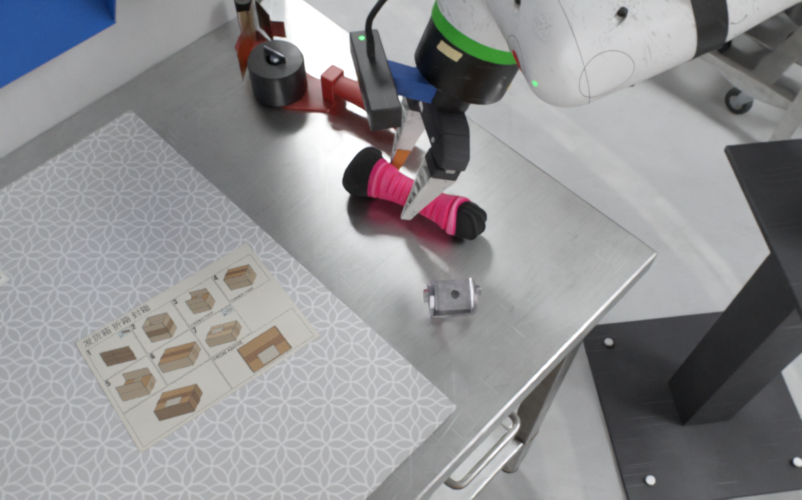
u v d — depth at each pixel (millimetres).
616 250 875
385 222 894
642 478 1525
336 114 984
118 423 761
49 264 859
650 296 1761
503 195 916
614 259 869
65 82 944
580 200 913
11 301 833
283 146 954
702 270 1800
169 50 1034
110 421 762
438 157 767
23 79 899
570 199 914
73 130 966
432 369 795
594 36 548
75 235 880
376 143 958
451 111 778
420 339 814
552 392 1179
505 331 819
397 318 827
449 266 862
